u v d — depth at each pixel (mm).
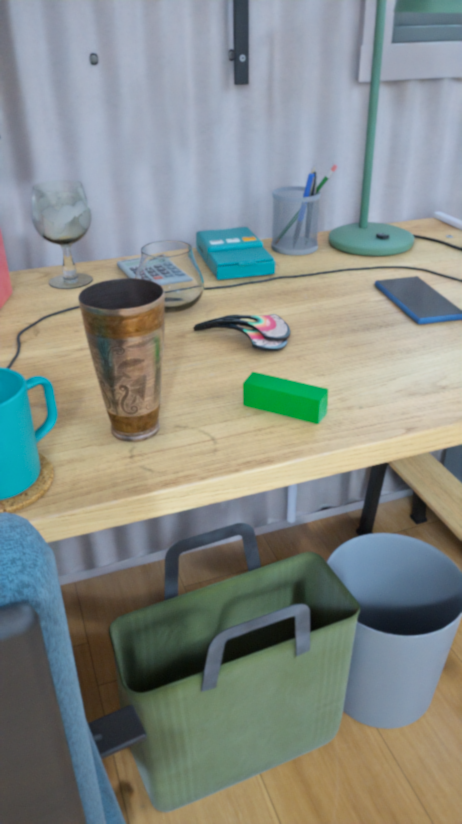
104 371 641
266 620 902
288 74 1151
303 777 1138
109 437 697
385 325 918
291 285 1049
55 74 1038
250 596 1120
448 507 1373
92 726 813
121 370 634
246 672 965
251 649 1186
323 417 720
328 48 1153
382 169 1309
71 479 638
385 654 1086
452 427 709
